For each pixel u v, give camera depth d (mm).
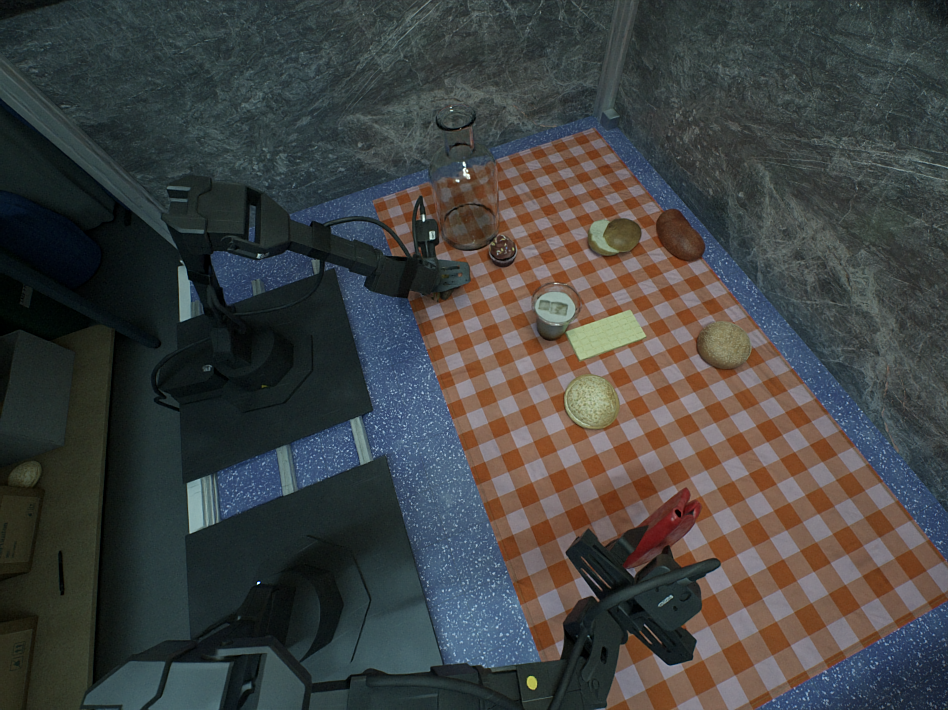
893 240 583
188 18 651
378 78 844
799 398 744
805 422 724
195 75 720
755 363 780
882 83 527
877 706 545
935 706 540
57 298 1373
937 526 637
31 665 1077
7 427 1208
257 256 491
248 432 758
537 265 918
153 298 1895
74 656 1081
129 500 1478
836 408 732
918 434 647
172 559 1378
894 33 496
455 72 894
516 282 901
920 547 625
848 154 598
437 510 700
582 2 866
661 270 891
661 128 954
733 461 703
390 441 760
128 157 790
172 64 694
